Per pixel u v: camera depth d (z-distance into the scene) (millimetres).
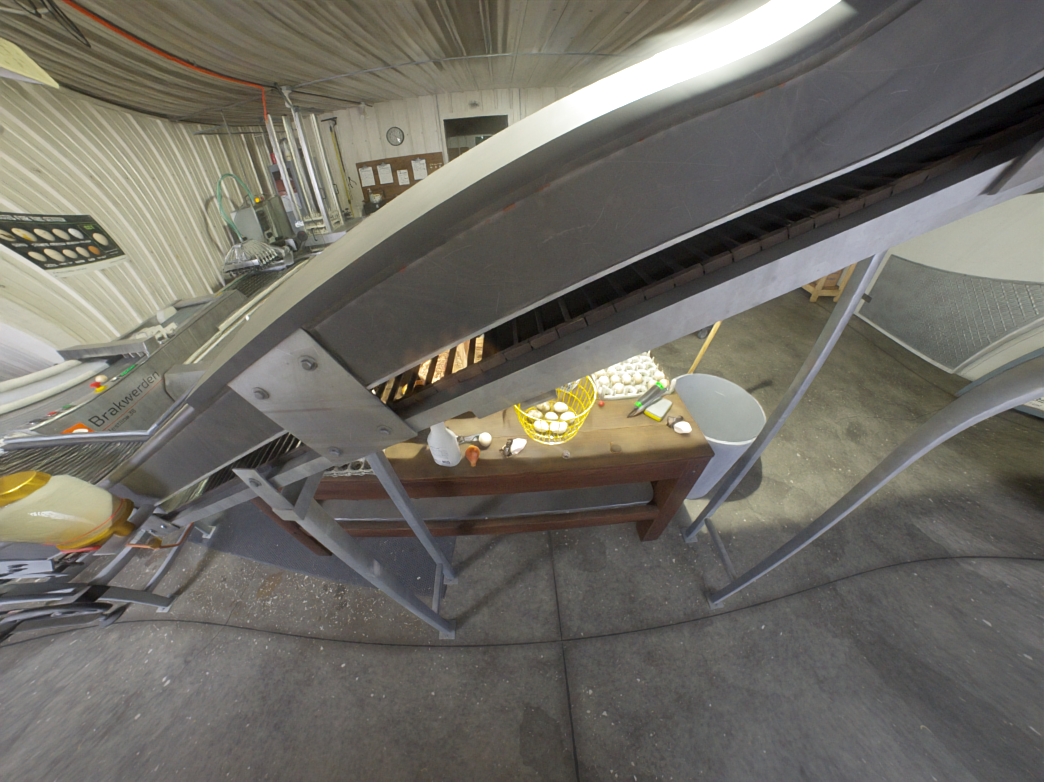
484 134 7750
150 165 2149
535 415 1148
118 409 1224
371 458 750
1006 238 2013
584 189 190
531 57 2420
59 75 1677
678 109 155
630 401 1242
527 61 2552
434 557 1200
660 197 194
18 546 550
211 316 1868
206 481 520
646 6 1335
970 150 186
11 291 1528
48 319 1608
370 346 259
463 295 234
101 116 1887
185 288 2596
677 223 206
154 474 381
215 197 2868
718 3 1257
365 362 269
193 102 2008
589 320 278
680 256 367
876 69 141
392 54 1966
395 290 228
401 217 227
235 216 2559
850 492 635
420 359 268
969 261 2154
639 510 1289
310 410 298
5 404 1155
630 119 159
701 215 202
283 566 1415
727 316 265
